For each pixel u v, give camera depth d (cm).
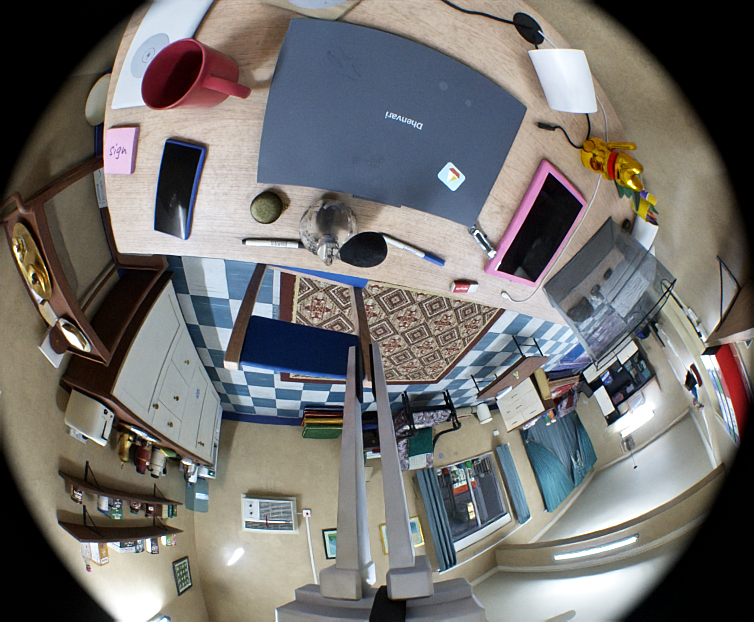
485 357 236.9
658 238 34.3
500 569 163.1
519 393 324.8
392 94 16.9
